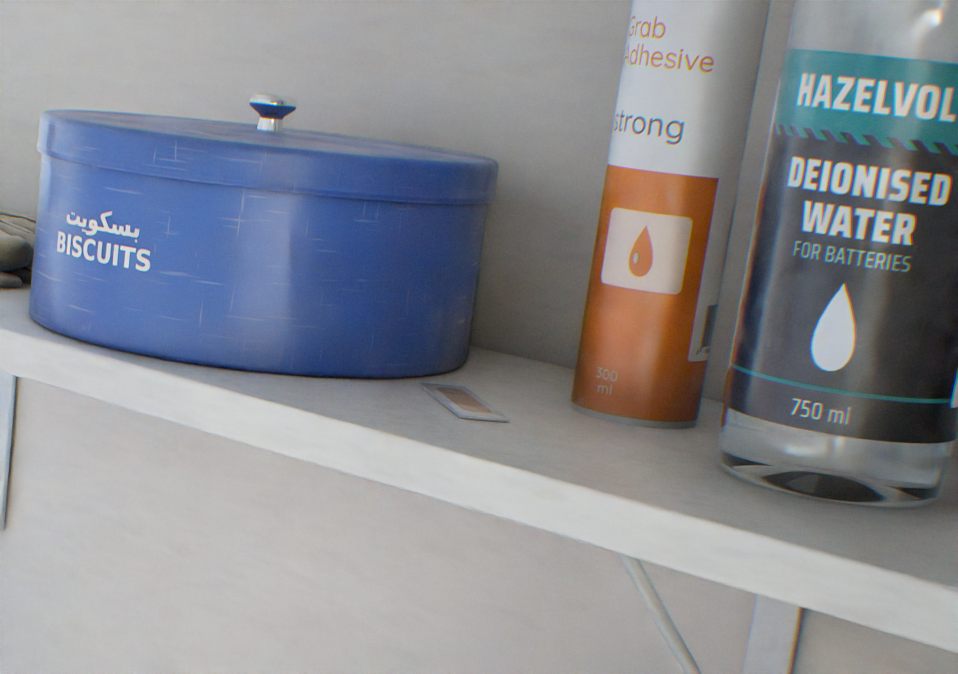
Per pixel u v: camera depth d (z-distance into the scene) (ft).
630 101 2.320
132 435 3.469
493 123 2.856
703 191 2.302
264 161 2.383
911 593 1.752
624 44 2.690
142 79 3.352
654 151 2.300
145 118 2.700
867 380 1.987
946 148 1.926
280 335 2.445
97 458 3.540
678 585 2.725
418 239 2.480
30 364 2.564
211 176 2.397
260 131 2.629
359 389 2.423
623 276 2.347
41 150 2.616
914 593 1.750
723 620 2.682
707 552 1.892
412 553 3.052
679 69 2.270
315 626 3.212
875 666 2.533
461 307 2.603
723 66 2.265
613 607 2.804
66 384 2.518
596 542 1.980
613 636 2.809
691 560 1.905
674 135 2.287
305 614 3.225
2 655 3.796
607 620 2.813
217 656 3.381
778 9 2.527
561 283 2.805
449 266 2.542
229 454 3.306
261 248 2.416
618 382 2.370
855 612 1.791
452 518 2.989
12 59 3.582
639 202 2.320
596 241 2.398
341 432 2.201
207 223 2.419
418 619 3.058
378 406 2.318
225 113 3.226
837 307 1.983
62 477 3.614
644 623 2.771
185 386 2.367
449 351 2.599
